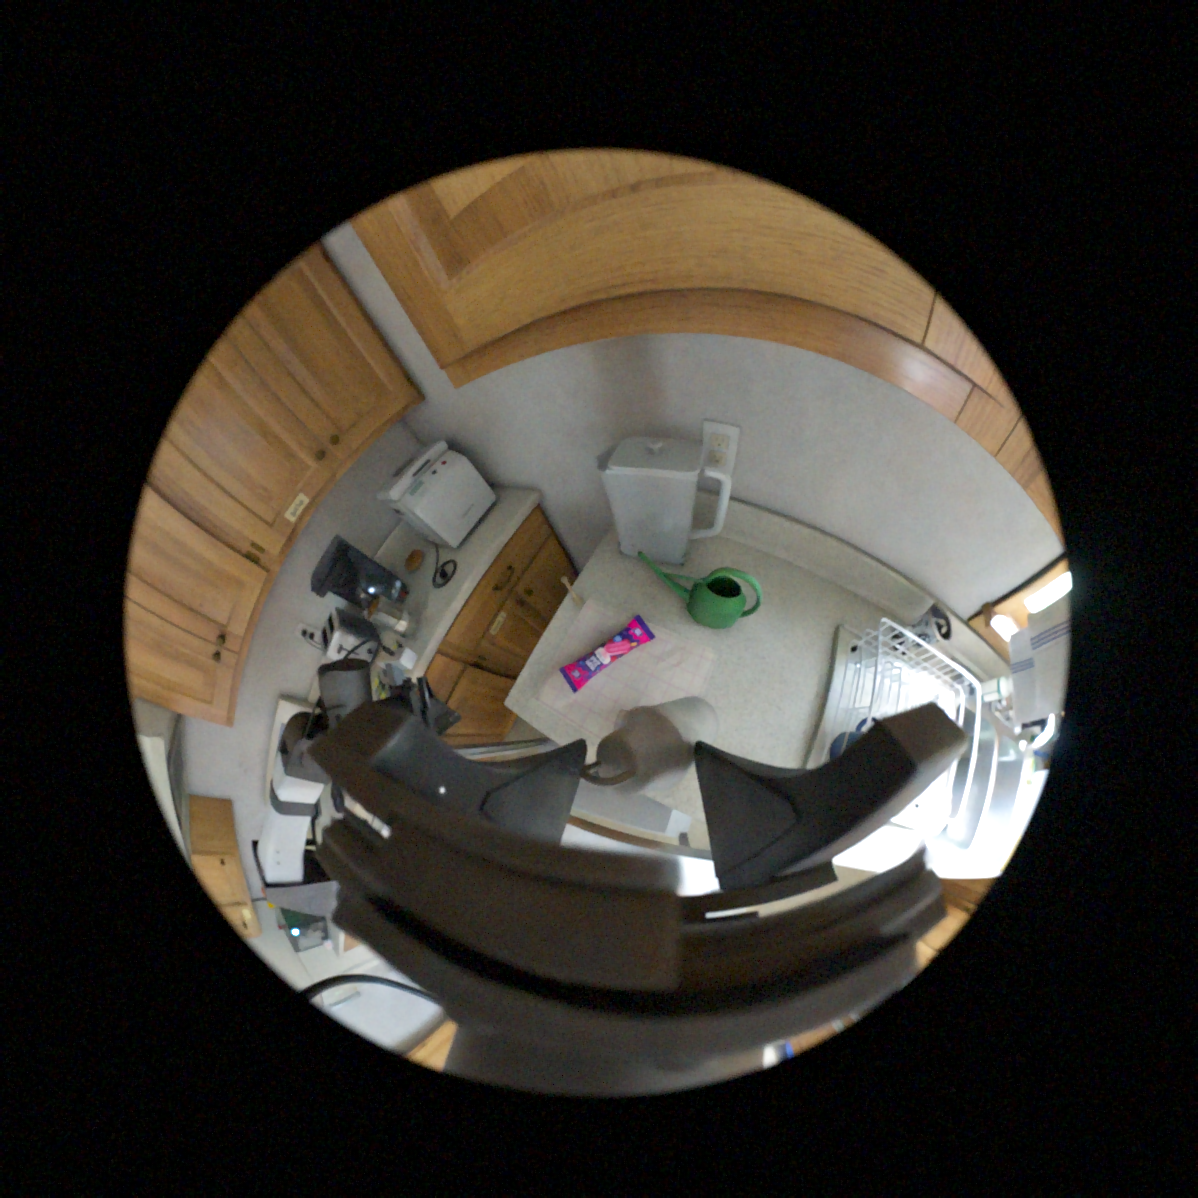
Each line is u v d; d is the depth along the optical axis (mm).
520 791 58
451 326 84
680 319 68
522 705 494
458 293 57
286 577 464
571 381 360
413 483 578
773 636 421
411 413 579
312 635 605
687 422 352
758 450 324
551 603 1204
